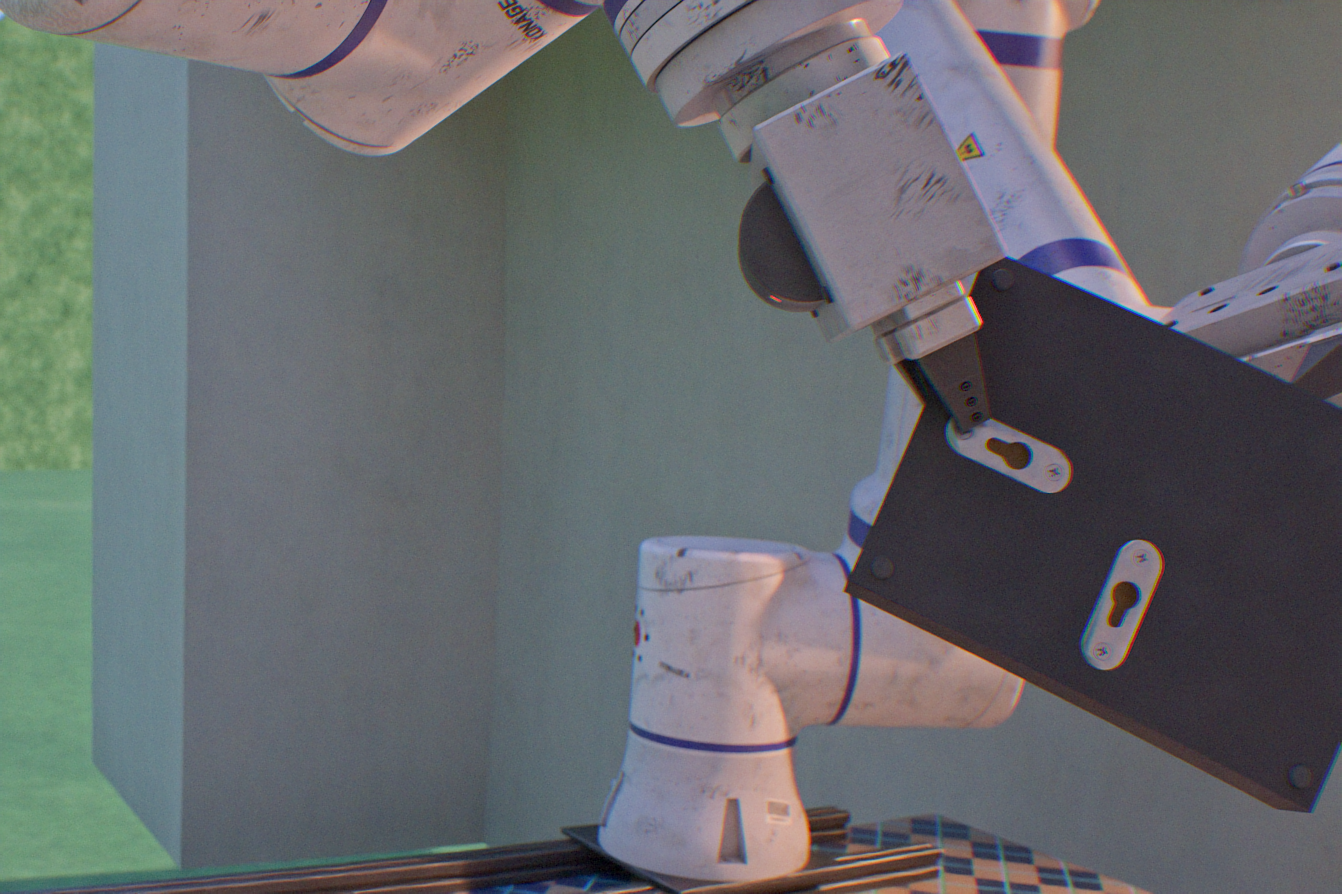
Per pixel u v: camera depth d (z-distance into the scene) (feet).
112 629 14.872
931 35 2.741
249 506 12.145
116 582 14.628
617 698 10.847
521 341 12.139
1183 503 1.352
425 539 12.541
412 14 1.674
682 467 9.896
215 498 12.071
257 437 12.072
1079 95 6.154
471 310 12.325
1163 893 5.882
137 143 13.213
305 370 12.077
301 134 11.768
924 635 3.829
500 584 12.708
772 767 4.000
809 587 3.944
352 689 12.597
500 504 12.652
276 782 12.570
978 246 1.336
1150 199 5.804
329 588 12.411
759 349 8.951
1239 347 1.602
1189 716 1.333
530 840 12.248
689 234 9.632
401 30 1.687
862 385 7.987
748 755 3.977
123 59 13.645
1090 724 6.360
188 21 1.540
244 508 12.138
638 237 10.270
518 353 12.203
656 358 10.146
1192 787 5.731
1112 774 6.216
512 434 12.382
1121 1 5.806
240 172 11.705
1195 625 1.337
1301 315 1.503
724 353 9.331
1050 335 1.429
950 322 1.382
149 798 13.525
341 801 12.735
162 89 12.273
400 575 12.539
